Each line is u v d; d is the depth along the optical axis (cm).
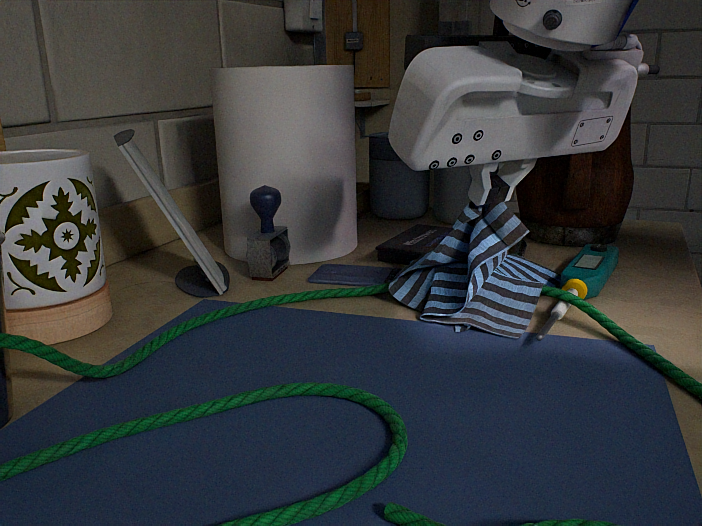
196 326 50.5
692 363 43.2
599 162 67.9
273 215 61.9
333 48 252.1
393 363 43.9
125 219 69.5
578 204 67.7
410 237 70.6
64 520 29.1
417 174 83.6
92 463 33.4
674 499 29.6
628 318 51.0
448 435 35.2
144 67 72.8
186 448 34.5
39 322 47.5
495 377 41.6
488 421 36.5
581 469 32.0
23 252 45.9
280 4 100.1
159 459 33.6
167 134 77.6
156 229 74.4
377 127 256.2
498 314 50.7
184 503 30.1
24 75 58.5
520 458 33.0
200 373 43.1
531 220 73.2
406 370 42.9
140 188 74.2
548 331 48.9
